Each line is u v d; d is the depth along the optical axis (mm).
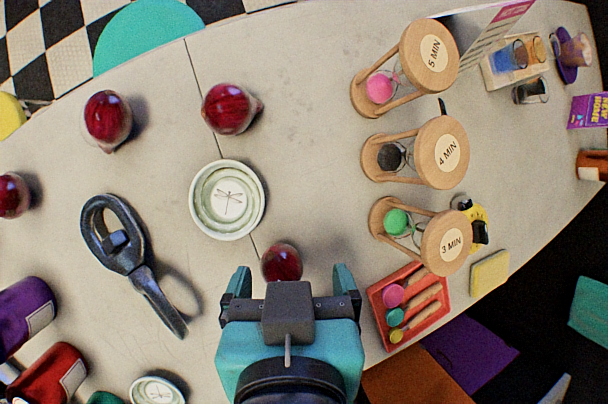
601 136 450
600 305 528
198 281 299
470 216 323
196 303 303
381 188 325
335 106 295
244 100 228
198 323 308
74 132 238
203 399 330
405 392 1140
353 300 169
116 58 439
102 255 242
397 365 1329
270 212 302
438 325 394
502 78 335
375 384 1266
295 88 282
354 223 326
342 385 113
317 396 98
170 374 313
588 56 315
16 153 222
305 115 290
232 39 259
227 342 128
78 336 277
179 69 253
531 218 407
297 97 285
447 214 201
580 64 320
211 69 261
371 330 364
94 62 435
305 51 277
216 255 298
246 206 286
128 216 255
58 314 266
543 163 393
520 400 786
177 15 450
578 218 634
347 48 285
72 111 234
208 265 298
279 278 256
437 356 1262
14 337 178
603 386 523
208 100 217
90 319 277
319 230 318
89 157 248
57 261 256
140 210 271
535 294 905
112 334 287
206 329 312
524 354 975
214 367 324
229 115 223
